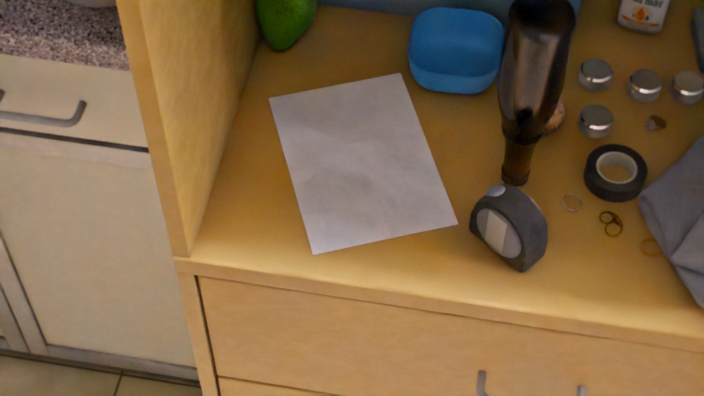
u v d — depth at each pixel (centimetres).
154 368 192.7
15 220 165.6
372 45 132.1
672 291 112.6
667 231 113.7
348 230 116.8
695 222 113.7
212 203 118.9
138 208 157.7
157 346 187.8
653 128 123.9
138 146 147.2
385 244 115.9
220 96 118.0
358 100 127.1
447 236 116.5
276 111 126.1
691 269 111.6
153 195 154.7
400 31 133.4
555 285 113.0
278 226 117.2
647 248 115.6
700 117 125.7
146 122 99.3
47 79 138.6
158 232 161.5
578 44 132.2
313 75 129.3
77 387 199.5
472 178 120.8
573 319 111.1
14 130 148.8
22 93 141.5
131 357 192.2
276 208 118.5
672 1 136.3
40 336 190.9
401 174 121.0
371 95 127.5
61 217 162.9
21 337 192.4
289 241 116.1
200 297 121.8
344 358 125.7
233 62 121.5
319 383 131.2
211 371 133.1
